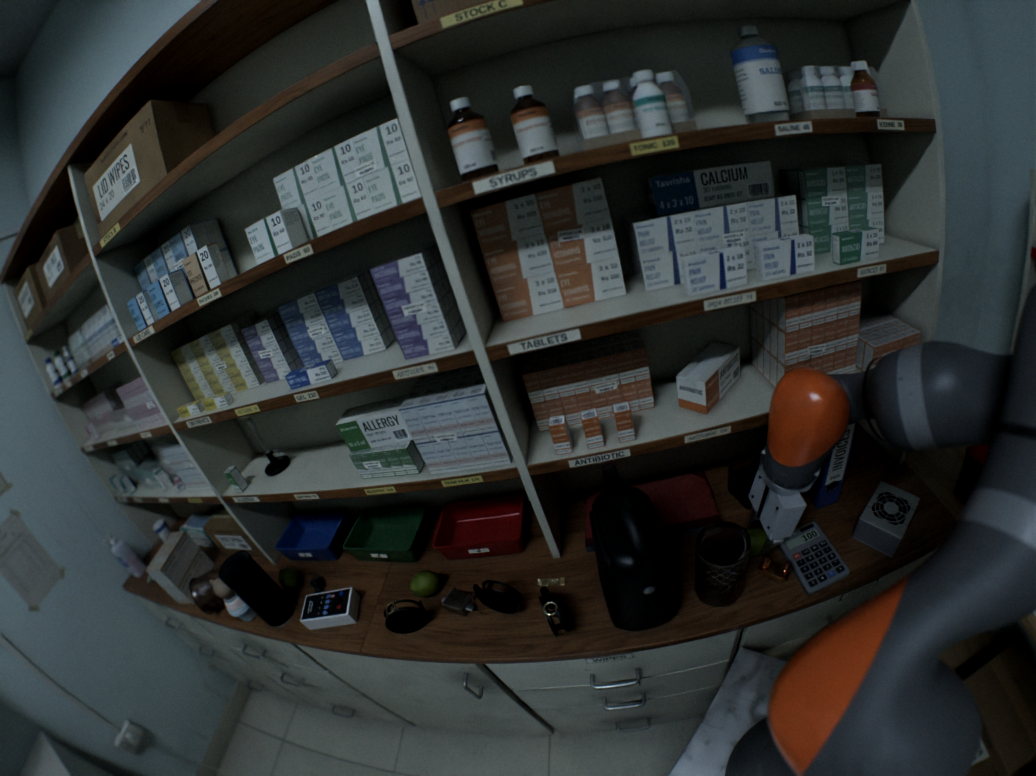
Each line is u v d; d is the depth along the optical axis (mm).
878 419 381
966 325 758
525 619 684
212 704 974
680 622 593
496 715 841
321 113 562
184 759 667
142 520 1046
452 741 1025
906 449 354
